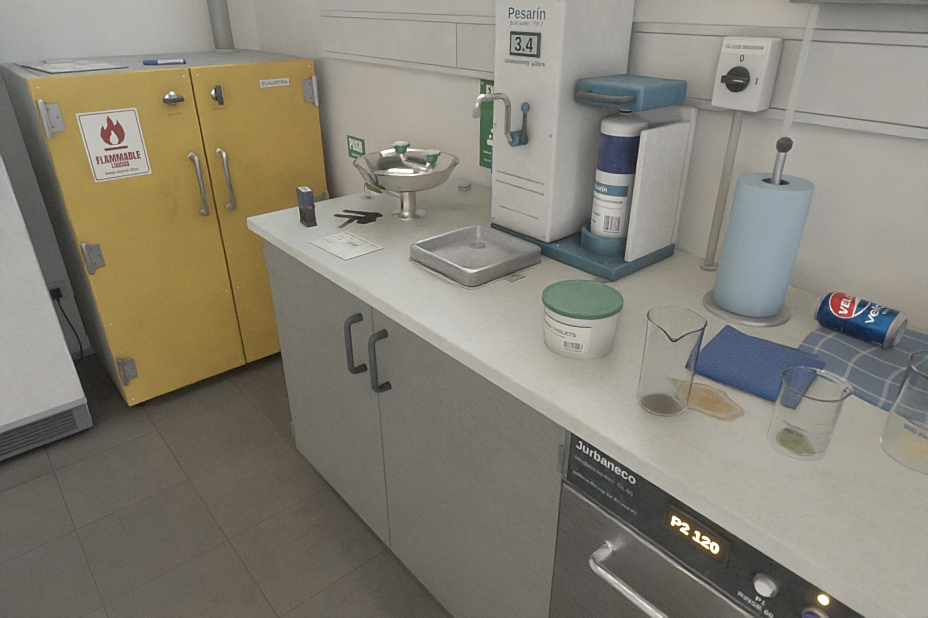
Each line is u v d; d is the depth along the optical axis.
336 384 1.528
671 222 1.286
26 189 2.336
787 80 1.078
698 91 1.206
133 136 1.951
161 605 1.589
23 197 2.339
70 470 2.039
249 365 2.611
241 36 2.646
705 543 0.745
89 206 1.940
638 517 0.827
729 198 1.270
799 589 0.668
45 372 2.010
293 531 1.807
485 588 1.249
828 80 1.030
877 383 0.903
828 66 1.023
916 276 1.057
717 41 1.149
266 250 1.618
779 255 1.012
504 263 1.227
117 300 2.095
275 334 2.552
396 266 1.295
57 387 2.050
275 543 1.767
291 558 1.720
